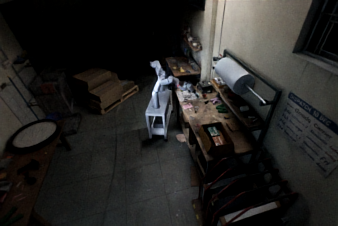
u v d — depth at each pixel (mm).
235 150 2124
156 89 2754
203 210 2295
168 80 2567
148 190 2559
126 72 5549
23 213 1869
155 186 2606
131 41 5665
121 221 2246
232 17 2285
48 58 4376
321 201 1489
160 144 3235
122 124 3667
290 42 1508
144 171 2802
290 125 1662
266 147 2077
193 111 2719
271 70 1781
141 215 2298
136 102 4276
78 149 3162
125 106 4154
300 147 1595
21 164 2347
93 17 5026
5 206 1927
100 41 5444
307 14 1324
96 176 2742
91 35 5438
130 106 4152
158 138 3351
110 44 6166
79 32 5305
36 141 2610
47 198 2483
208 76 3336
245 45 2123
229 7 2312
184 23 4341
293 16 1438
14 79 2993
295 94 1550
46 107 3617
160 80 2611
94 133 3471
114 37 6153
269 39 1734
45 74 3688
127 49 7181
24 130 2795
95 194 2521
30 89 3314
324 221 1495
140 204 2407
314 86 1369
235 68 2024
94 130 3537
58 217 2289
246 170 2519
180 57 4260
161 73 3200
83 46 5562
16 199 1985
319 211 1525
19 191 2057
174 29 4838
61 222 2243
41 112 3595
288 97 1627
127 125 3642
